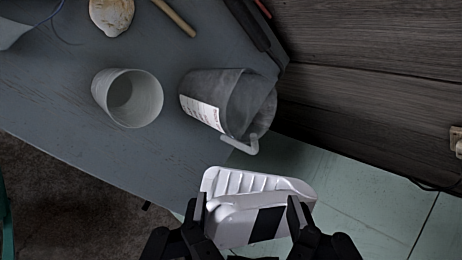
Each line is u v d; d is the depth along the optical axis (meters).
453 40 0.365
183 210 0.548
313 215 0.865
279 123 1.143
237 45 0.528
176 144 0.499
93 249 1.372
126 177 0.455
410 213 0.715
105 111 0.408
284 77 0.759
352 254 0.171
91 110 0.396
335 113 0.772
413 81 0.483
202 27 0.473
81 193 1.270
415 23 0.378
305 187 0.268
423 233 0.674
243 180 0.272
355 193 0.827
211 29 0.484
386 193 0.777
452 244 0.632
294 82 0.752
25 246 1.161
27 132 0.350
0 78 0.318
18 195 1.099
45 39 0.338
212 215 0.214
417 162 0.744
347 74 0.585
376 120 0.683
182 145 0.507
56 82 0.359
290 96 0.847
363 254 0.732
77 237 1.305
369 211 0.779
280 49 0.603
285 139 1.071
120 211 1.417
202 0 0.460
